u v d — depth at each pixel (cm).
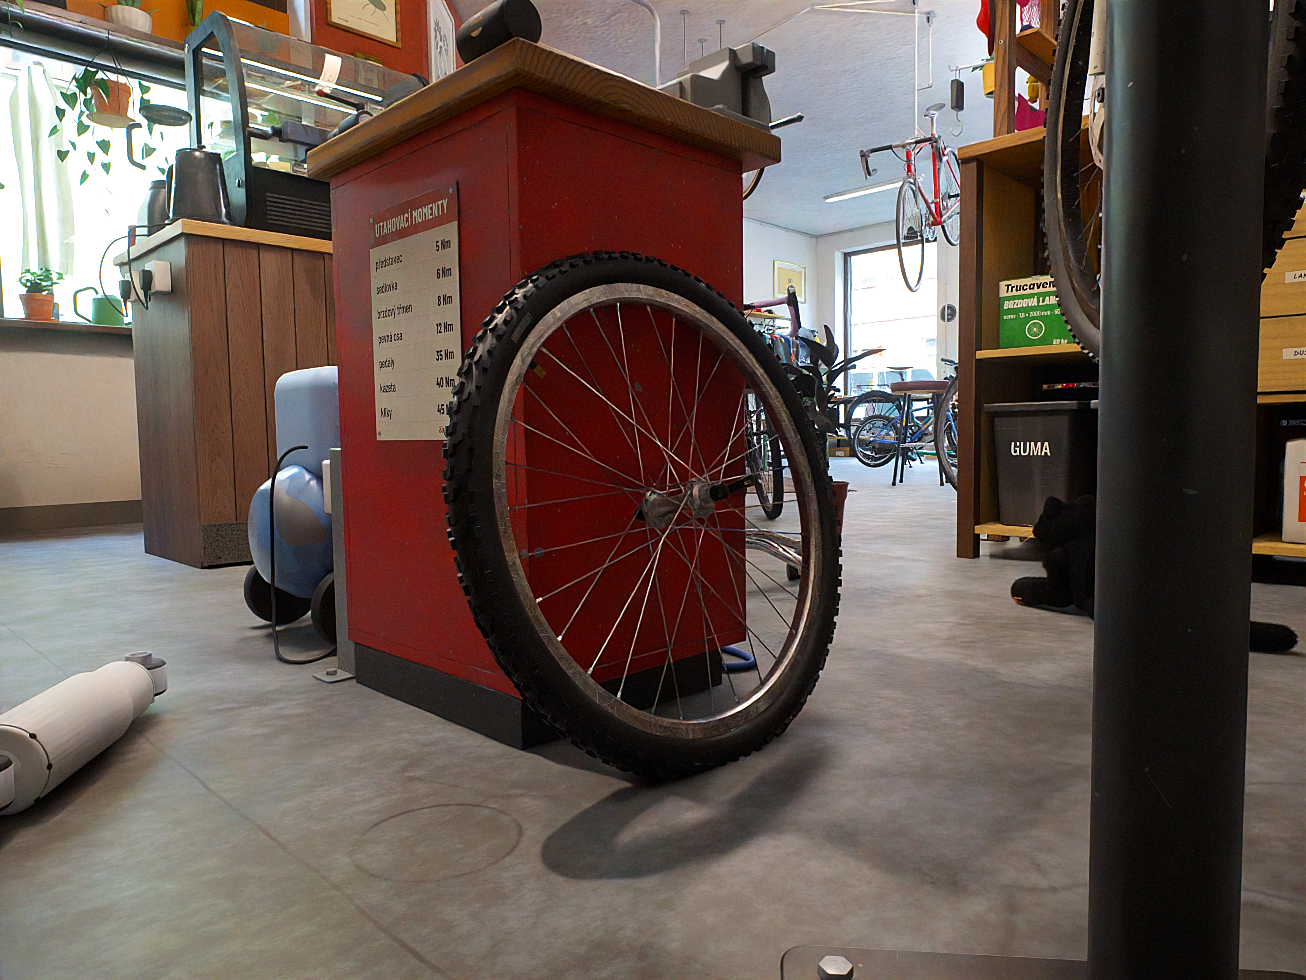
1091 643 142.2
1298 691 115.1
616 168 101.8
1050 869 69.8
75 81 348.2
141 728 107.5
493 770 92.3
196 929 63.2
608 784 88.1
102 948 61.0
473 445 78.5
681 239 110.1
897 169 882.3
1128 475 37.2
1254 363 35.8
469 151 97.9
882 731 102.3
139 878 70.7
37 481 349.7
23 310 347.2
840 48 600.0
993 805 81.8
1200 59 34.5
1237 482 35.6
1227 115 34.5
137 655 114.2
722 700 115.1
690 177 110.9
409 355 109.3
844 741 99.2
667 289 103.6
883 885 67.8
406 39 451.0
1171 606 36.2
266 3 423.0
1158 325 35.9
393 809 83.0
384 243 112.0
